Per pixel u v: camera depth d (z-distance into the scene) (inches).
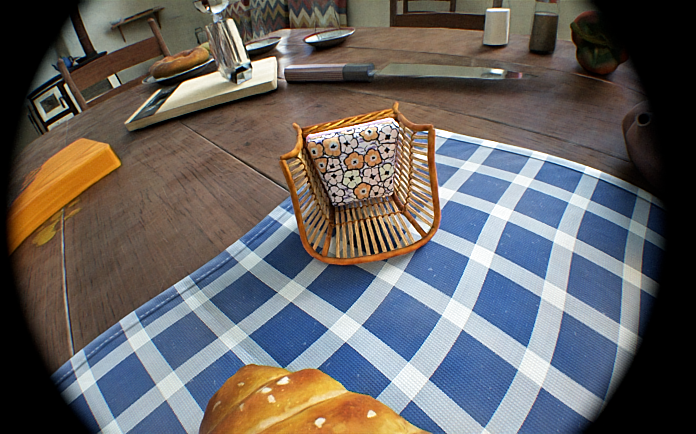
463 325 4.72
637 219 5.44
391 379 4.31
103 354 5.34
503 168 7.53
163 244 7.76
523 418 3.53
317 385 3.31
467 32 19.43
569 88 10.62
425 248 6.07
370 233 6.25
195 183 9.92
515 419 3.55
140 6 121.58
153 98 18.16
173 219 8.56
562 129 8.53
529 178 7.06
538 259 5.34
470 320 4.76
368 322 5.08
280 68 19.78
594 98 9.75
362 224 6.47
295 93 15.09
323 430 2.55
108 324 5.99
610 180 6.44
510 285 5.08
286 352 4.92
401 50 18.07
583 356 3.90
